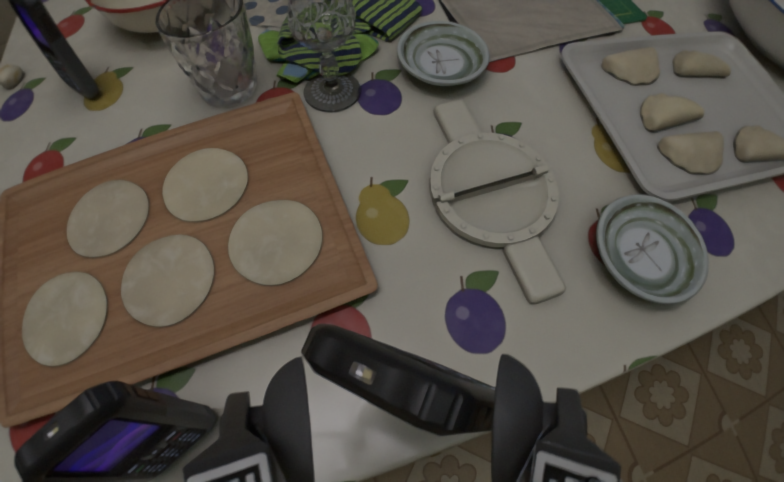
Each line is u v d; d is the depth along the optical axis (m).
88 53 0.444
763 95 0.442
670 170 0.382
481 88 0.426
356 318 0.309
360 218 0.350
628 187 0.373
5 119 0.396
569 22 0.477
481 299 0.319
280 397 0.112
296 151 0.373
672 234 0.338
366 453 0.266
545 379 0.292
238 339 0.286
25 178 0.360
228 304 0.304
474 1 0.493
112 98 0.410
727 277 0.333
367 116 0.404
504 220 0.347
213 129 0.380
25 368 0.273
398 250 0.336
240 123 0.385
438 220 0.351
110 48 0.448
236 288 0.310
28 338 0.282
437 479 0.908
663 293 0.310
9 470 0.243
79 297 0.299
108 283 0.308
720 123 0.416
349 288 0.310
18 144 0.380
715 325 0.313
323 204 0.346
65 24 0.473
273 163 0.366
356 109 0.408
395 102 0.413
